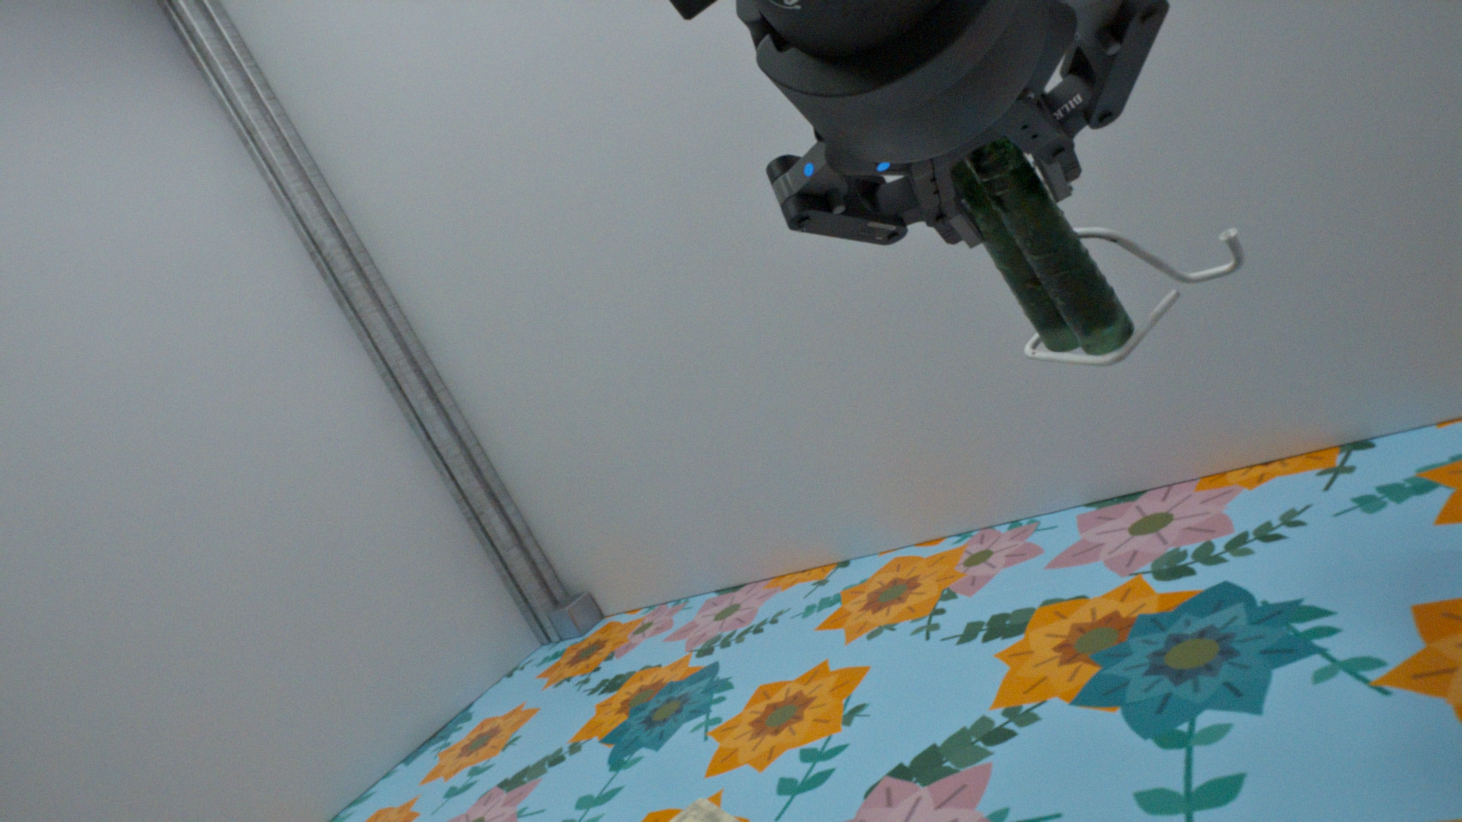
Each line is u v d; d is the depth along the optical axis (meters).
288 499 0.910
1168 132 0.522
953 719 0.480
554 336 0.886
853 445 0.738
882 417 0.711
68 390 0.811
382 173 0.934
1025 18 0.236
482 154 0.841
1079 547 0.589
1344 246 0.498
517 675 0.990
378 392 1.008
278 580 0.882
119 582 0.795
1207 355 0.559
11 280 0.806
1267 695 0.378
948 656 0.545
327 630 0.900
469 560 1.024
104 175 0.882
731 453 0.817
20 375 0.790
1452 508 0.432
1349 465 0.513
